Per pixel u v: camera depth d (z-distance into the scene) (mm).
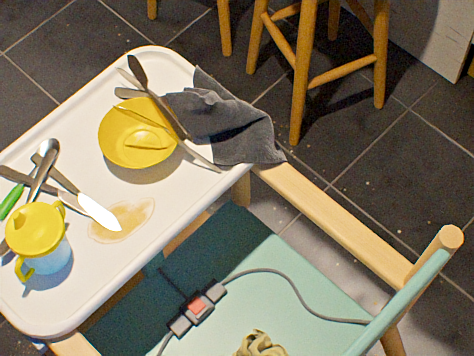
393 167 2020
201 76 1207
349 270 1891
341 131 2075
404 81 2144
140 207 1124
